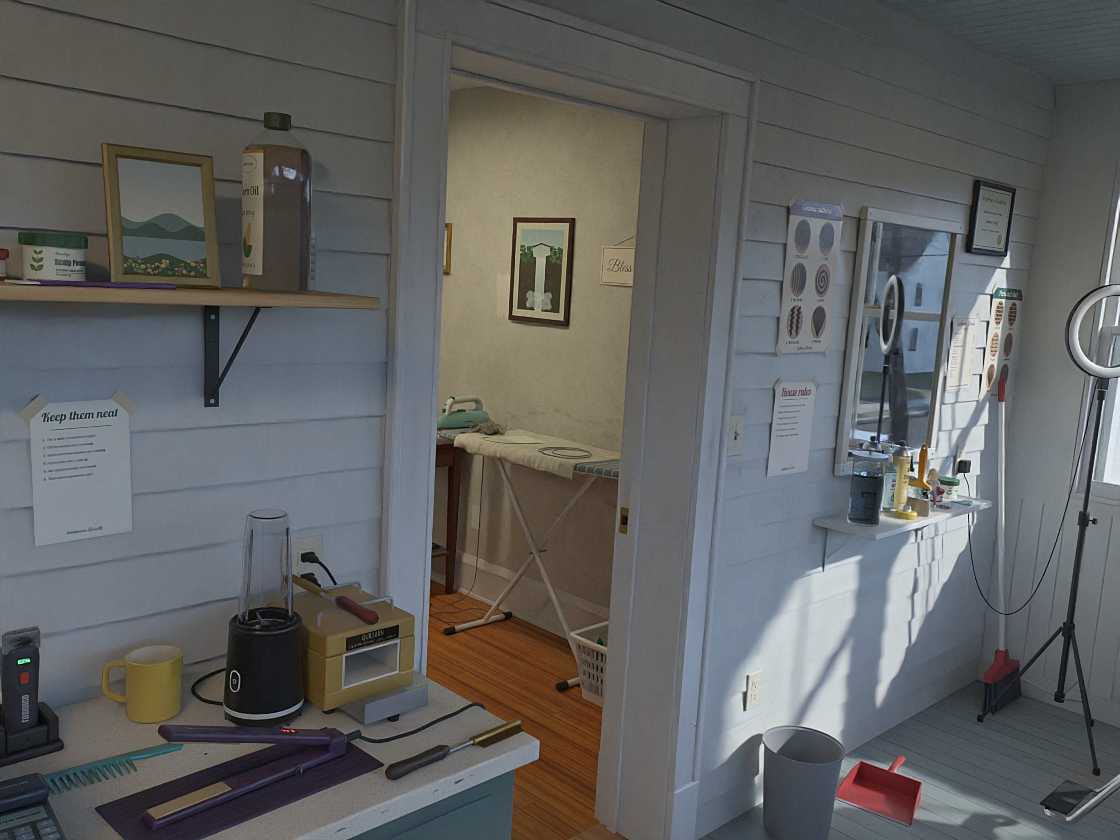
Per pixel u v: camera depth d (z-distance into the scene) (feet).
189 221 4.788
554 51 6.651
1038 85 12.343
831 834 9.696
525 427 14.808
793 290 9.208
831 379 9.938
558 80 7.020
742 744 9.784
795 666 10.280
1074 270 12.676
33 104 4.607
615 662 9.323
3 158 4.561
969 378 12.209
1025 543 13.301
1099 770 11.289
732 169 8.198
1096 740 12.193
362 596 5.637
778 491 9.605
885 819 10.038
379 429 6.208
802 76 8.814
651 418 8.811
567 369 14.082
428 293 6.216
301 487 5.881
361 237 5.894
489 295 15.221
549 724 11.619
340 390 5.958
